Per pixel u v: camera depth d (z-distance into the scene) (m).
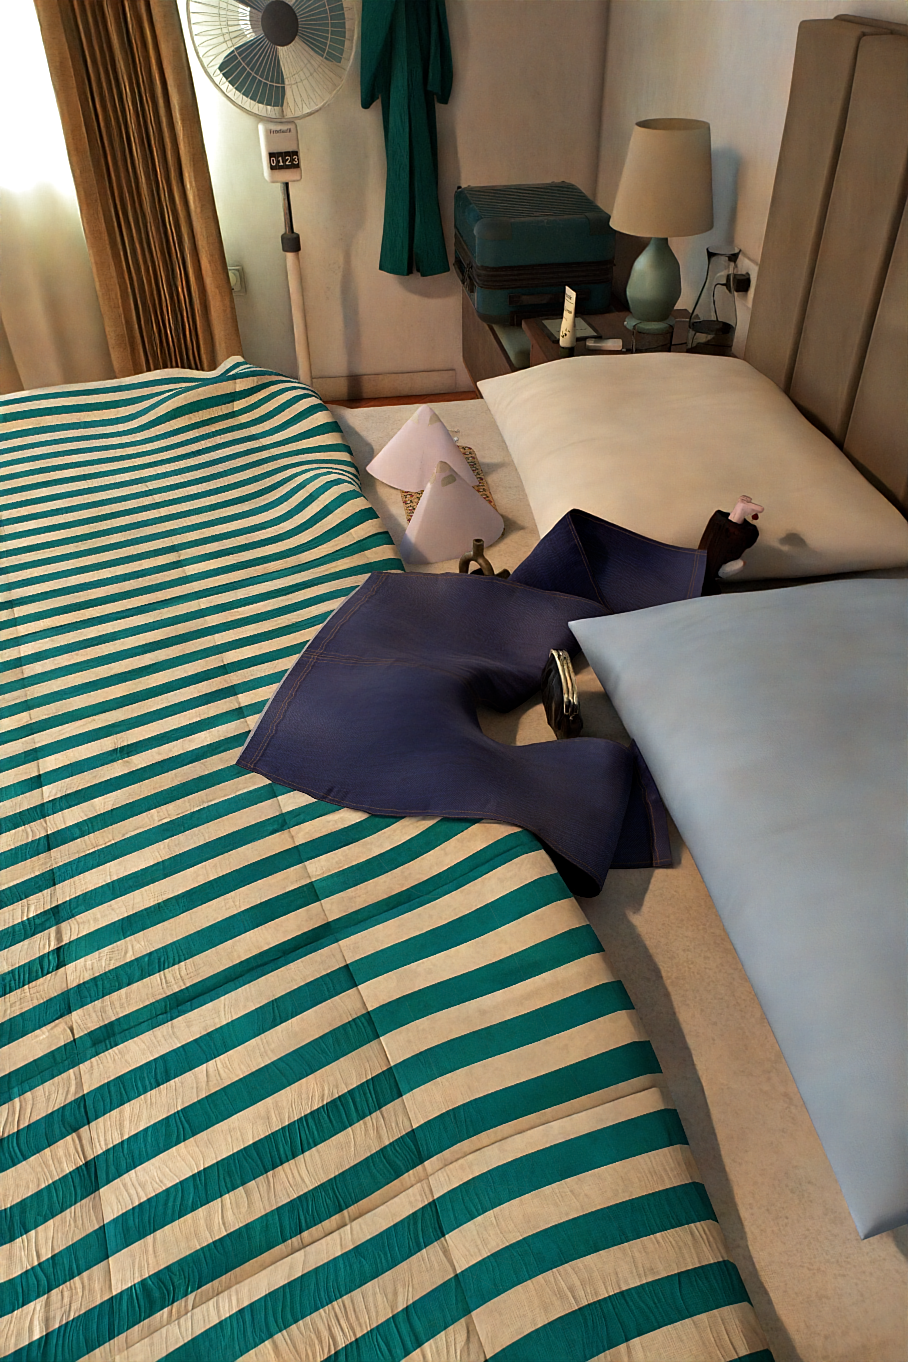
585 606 1.211
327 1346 0.575
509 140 2.981
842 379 1.602
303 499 1.395
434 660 1.119
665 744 0.960
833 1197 0.703
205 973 0.788
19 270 2.804
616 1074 0.719
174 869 0.874
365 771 0.957
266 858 0.882
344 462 1.553
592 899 0.916
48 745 1.006
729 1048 0.796
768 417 1.442
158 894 0.852
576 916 0.808
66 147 2.552
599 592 1.239
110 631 1.166
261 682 1.086
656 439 1.388
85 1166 0.669
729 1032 0.807
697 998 0.832
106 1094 0.709
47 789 0.956
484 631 1.209
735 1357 0.587
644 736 0.996
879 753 0.877
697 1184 0.679
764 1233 0.683
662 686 0.999
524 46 2.845
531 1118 0.690
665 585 1.236
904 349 1.422
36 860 0.884
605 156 2.975
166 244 2.744
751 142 2.030
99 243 2.707
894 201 1.420
